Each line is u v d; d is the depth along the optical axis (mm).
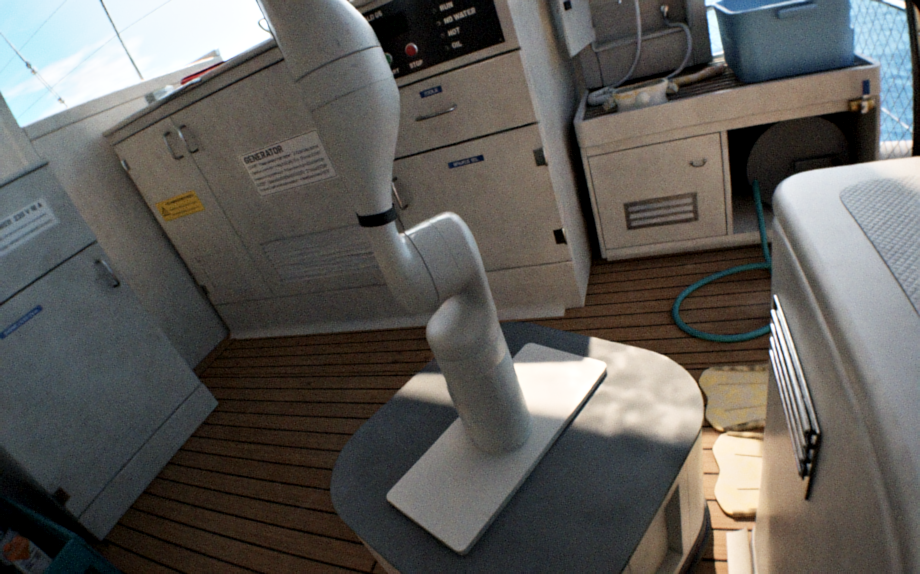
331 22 401
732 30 1110
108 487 1233
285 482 1175
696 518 652
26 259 1106
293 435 1323
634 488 538
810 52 1038
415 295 498
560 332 825
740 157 1402
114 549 1151
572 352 772
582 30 1353
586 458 596
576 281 1321
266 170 1451
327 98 425
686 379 644
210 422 1521
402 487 644
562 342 801
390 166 472
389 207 477
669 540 643
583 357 739
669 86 1209
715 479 808
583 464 590
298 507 1090
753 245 1332
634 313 1269
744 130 1354
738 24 1072
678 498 572
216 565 1014
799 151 1186
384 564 656
